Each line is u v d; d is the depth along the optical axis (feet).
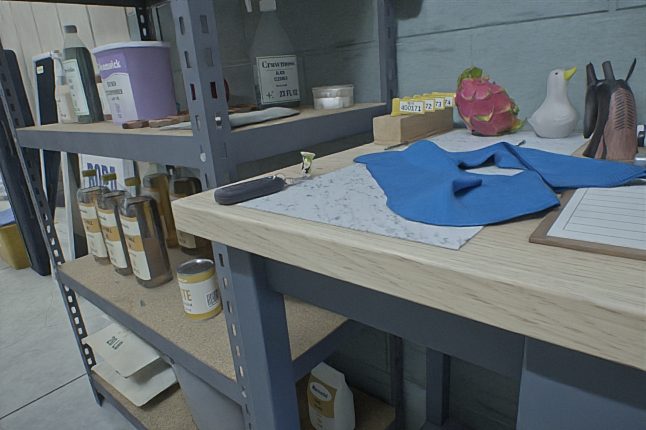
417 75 2.685
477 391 3.105
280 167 3.773
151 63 2.577
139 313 3.008
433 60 2.589
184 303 2.838
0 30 7.640
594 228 0.859
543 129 1.931
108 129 2.548
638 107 2.003
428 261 0.820
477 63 2.426
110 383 3.955
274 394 1.572
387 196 1.220
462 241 0.881
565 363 0.785
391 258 0.873
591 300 0.644
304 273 1.314
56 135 2.896
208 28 1.642
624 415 0.742
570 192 1.116
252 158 1.920
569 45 2.110
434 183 1.284
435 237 0.914
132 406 3.862
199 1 1.594
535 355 0.820
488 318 0.767
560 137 1.933
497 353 0.955
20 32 6.995
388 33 2.650
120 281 3.551
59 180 6.709
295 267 1.334
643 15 1.891
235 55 3.727
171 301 3.146
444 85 2.591
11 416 4.387
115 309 3.160
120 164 5.463
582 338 0.668
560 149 1.700
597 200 1.025
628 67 1.982
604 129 1.482
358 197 1.258
